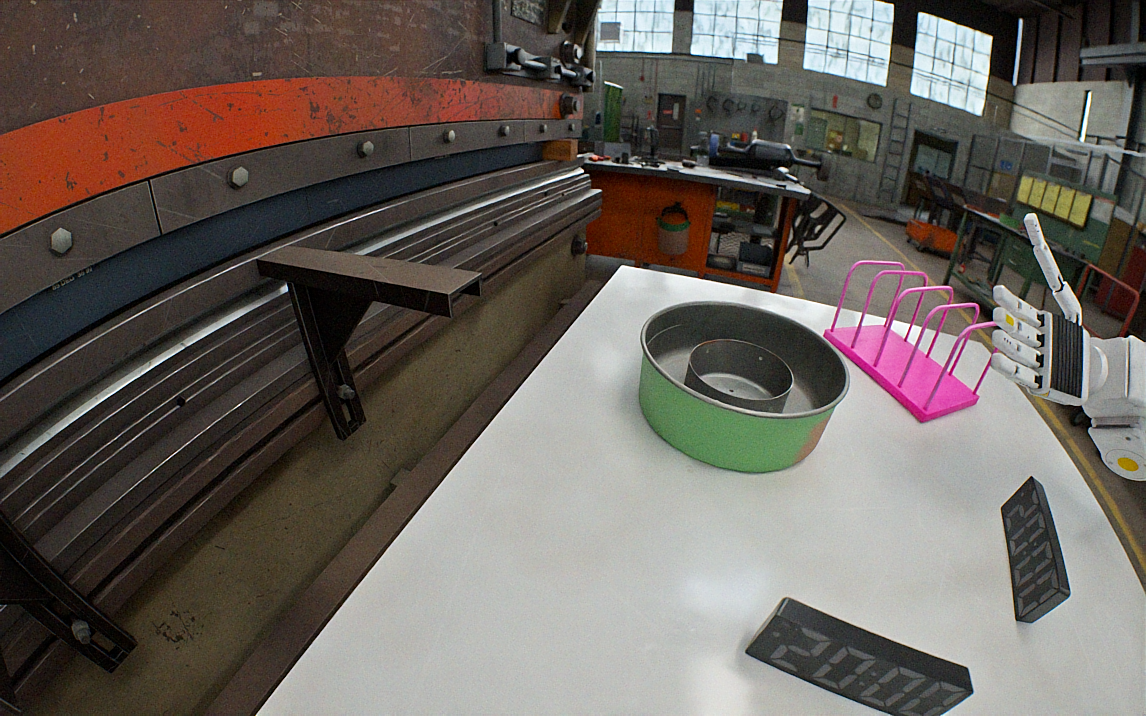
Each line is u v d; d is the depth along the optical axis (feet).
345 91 2.171
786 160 9.373
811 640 0.687
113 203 1.078
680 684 0.752
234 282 1.779
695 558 1.061
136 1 0.808
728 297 2.653
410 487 3.207
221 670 1.588
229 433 1.622
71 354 0.965
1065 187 6.942
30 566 0.553
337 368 2.247
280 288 2.109
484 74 3.519
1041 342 0.823
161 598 1.298
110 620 0.859
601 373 1.850
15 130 0.536
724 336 1.957
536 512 1.194
